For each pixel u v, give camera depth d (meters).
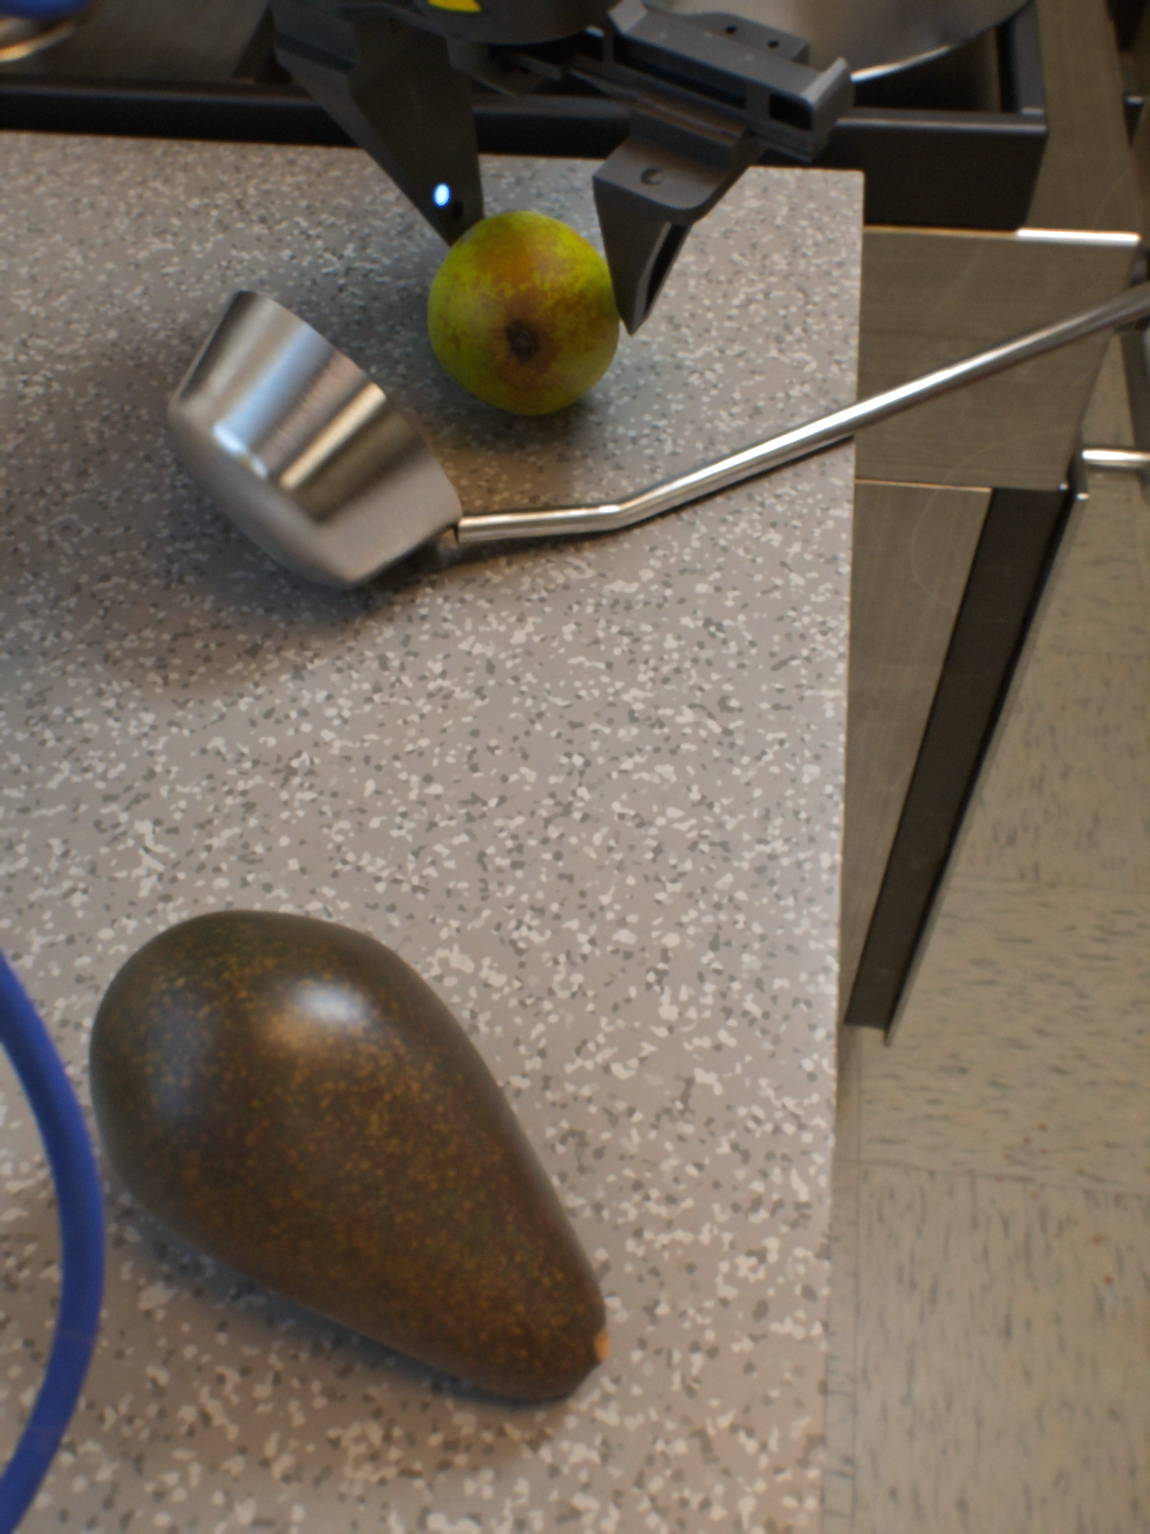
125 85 0.540
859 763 0.820
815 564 0.396
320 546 0.355
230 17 0.654
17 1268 0.288
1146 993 1.304
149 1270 0.287
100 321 0.471
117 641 0.387
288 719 0.369
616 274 0.385
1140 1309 1.142
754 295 0.468
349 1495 0.261
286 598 0.395
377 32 0.371
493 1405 0.270
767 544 0.401
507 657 0.379
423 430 0.434
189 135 0.549
